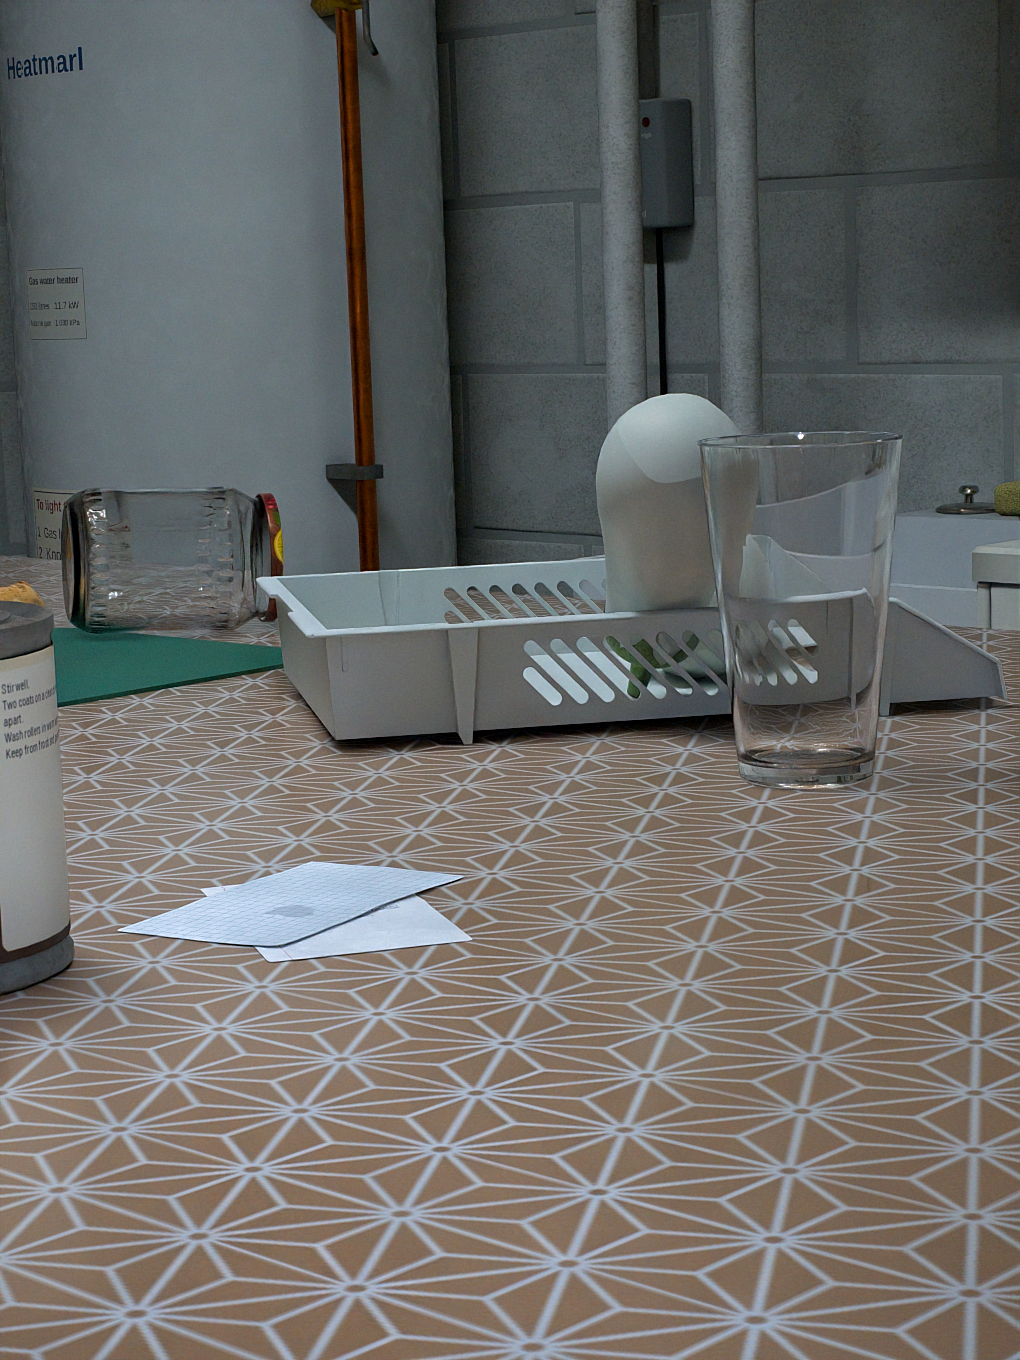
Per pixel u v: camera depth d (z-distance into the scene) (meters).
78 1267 0.639
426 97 3.095
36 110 3.002
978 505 2.758
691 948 0.917
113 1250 0.650
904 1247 0.633
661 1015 0.837
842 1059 0.783
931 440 2.875
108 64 2.935
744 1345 0.579
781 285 2.991
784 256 2.983
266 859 1.084
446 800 1.192
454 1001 0.861
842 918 0.951
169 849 1.110
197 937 0.956
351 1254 0.641
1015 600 1.899
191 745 1.358
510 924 0.961
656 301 3.123
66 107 2.969
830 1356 0.571
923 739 1.299
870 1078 0.764
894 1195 0.668
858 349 2.928
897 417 2.902
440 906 0.992
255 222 2.948
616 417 2.834
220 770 1.285
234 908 0.995
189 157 2.932
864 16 2.865
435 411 3.136
